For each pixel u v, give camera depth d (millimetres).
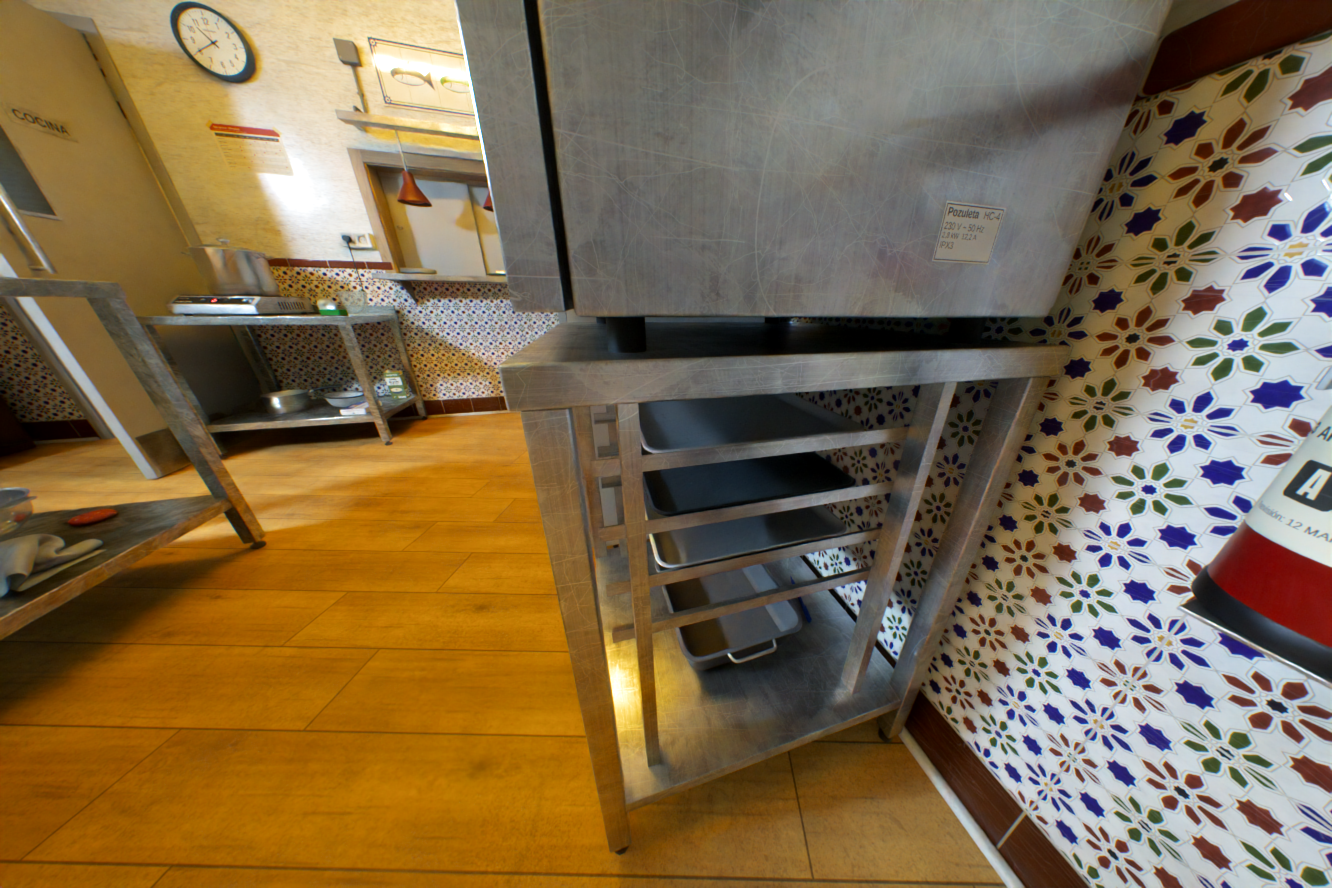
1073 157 304
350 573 1126
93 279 1555
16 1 1430
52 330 1416
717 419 536
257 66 1807
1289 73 270
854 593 832
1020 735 507
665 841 571
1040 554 460
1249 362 299
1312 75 261
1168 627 359
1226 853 338
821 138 241
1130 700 392
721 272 256
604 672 379
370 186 2089
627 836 532
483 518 1421
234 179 1930
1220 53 293
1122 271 364
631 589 417
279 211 2026
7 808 600
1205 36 299
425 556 1205
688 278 251
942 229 294
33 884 522
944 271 311
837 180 255
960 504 493
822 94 231
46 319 1401
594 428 928
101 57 1660
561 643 902
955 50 244
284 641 899
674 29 197
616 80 198
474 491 1623
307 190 2026
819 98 231
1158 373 348
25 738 695
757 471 557
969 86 256
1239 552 256
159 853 553
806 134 237
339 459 1935
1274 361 288
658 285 247
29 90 1434
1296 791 298
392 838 571
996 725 539
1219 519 322
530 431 257
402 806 607
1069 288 405
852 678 635
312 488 1633
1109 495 391
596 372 252
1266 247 286
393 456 1980
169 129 1803
